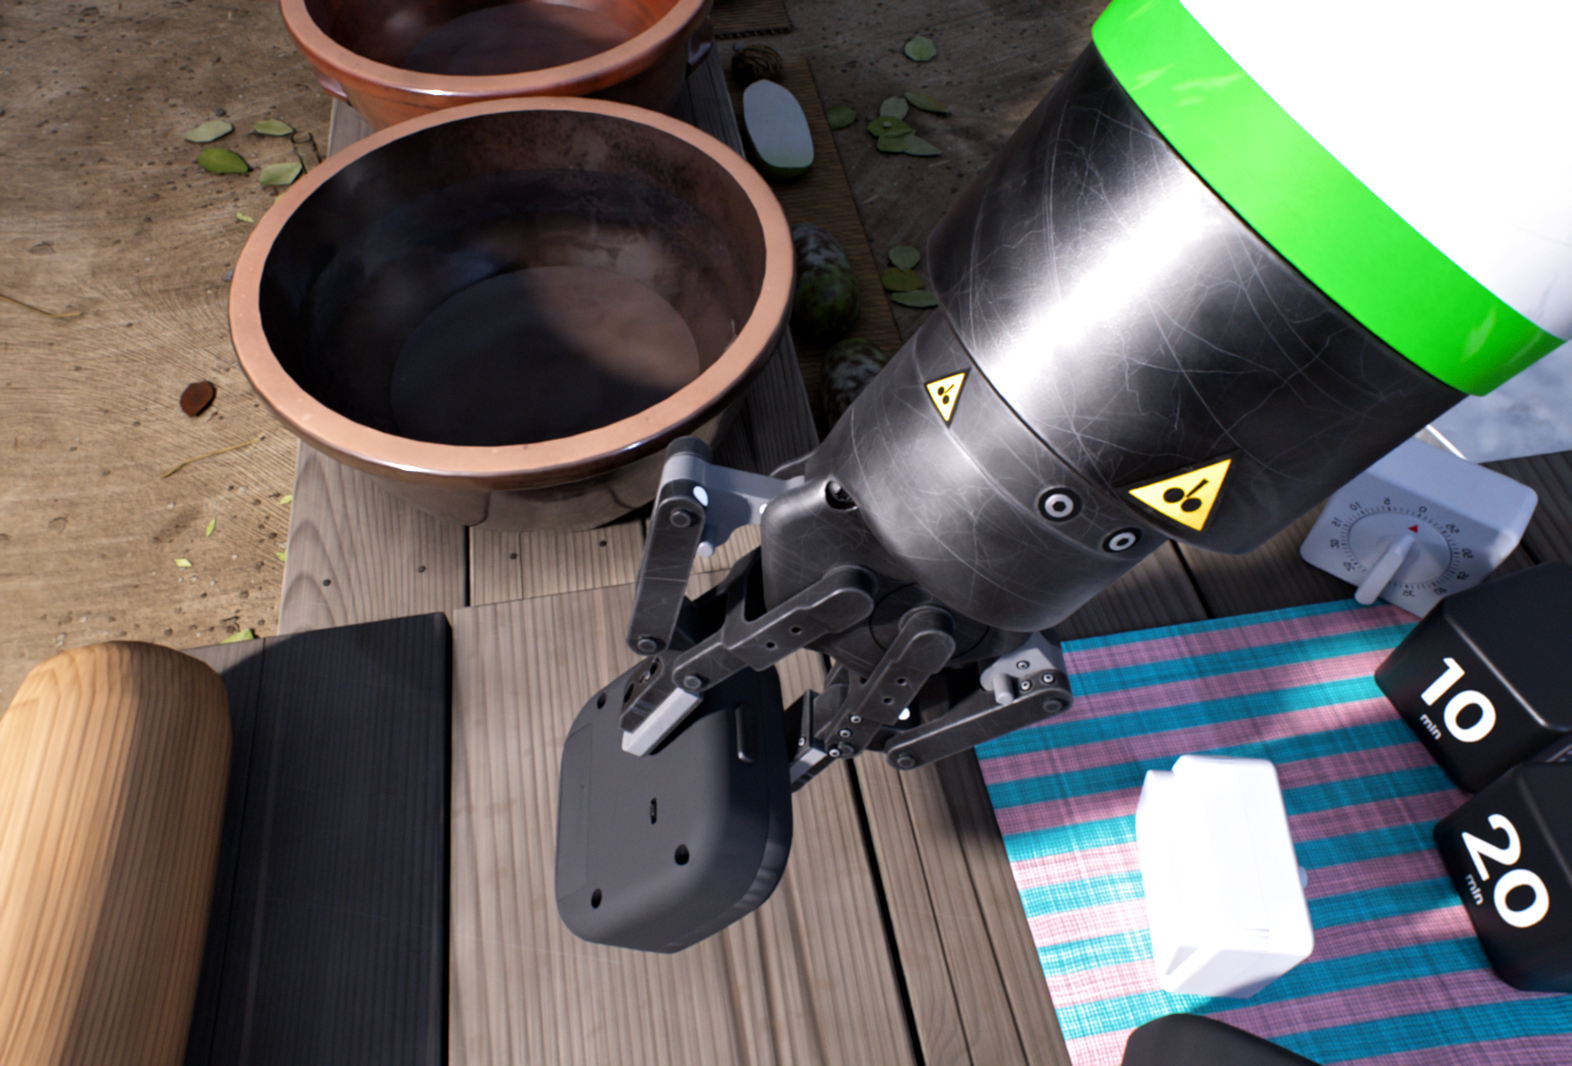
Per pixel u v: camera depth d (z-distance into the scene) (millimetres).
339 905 449
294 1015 425
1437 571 500
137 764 407
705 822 305
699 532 266
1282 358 185
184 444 1382
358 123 1225
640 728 326
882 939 440
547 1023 422
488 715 499
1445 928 441
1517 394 795
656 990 429
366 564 874
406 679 510
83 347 1483
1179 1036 347
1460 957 434
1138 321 190
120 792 398
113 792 397
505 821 469
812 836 465
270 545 1289
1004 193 211
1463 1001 425
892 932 449
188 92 1833
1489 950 430
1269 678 506
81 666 424
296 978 433
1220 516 208
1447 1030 419
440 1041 421
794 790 347
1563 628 446
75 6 1981
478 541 887
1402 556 491
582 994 428
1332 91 165
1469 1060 414
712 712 324
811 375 1437
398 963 436
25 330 1502
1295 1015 421
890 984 430
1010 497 226
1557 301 176
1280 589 538
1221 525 211
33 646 1211
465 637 523
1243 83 172
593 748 361
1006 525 229
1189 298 185
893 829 466
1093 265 193
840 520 263
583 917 331
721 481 268
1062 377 200
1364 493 498
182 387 1439
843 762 484
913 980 431
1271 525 217
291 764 486
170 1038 378
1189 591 537
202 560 1277
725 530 275
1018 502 226
